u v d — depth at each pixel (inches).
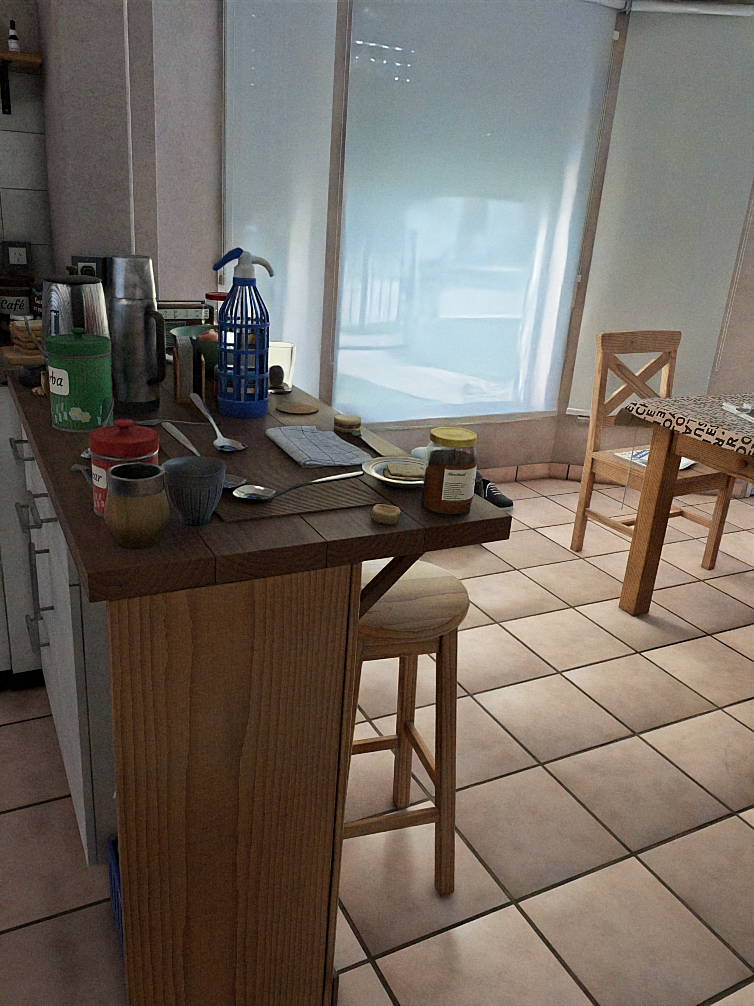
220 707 43.65
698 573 131.76
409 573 63.91
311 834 50.04
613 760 85.05
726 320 158.01
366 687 94.53
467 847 72.12
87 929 61.56
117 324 61.64
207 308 88.99
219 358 63.93
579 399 165.61
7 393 75.67
